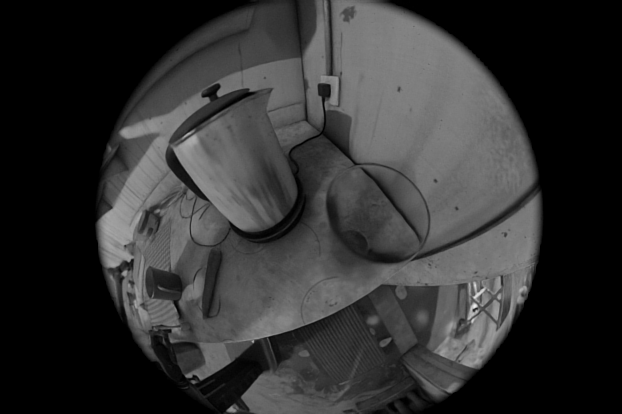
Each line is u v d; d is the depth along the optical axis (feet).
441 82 0.173
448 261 0.490
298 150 1.162
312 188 0.939
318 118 1.307
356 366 1.903
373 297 2.927
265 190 0.513
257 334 0.502
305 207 0.869
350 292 0.621
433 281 0.636
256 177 0.444
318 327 2.628
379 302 2.838
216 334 0.455
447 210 0.480
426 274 0.701
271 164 0.480
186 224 0.852
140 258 0.592
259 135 0.369
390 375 1.483
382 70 0.361
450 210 0.461
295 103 1.282
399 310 2.644
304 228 0.802
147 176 0.668
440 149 0.389
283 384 1.540
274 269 0.693
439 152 0.402
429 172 0.512
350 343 2.338
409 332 2.226
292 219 0.754
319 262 0.706
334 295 0.618
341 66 0.540
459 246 0.404
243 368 1.146
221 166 0.325
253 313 0.566
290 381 1.641
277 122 1.365
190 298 0.553
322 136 1.268
